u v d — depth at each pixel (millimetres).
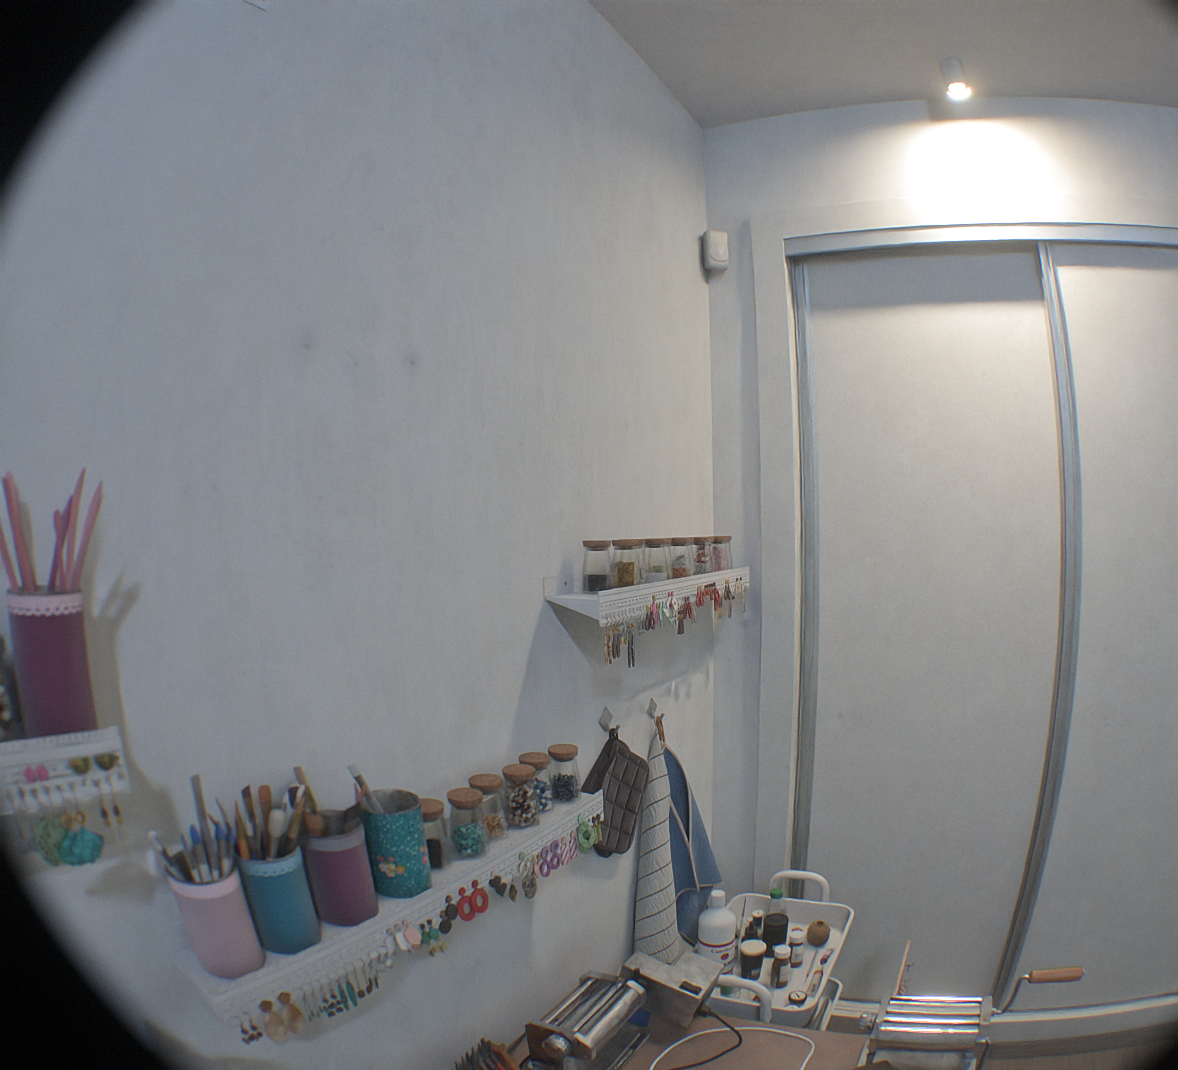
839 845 1614
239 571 567
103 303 405
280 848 506
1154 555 1263
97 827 372
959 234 1438
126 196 403
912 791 1540
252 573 582
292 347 623
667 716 1459
